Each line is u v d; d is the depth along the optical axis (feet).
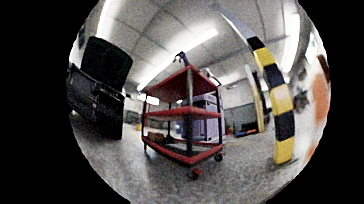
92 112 1.054
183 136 4.321
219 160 2.037
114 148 1.291
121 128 2.562
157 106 26.244
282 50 9.371
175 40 10.405
